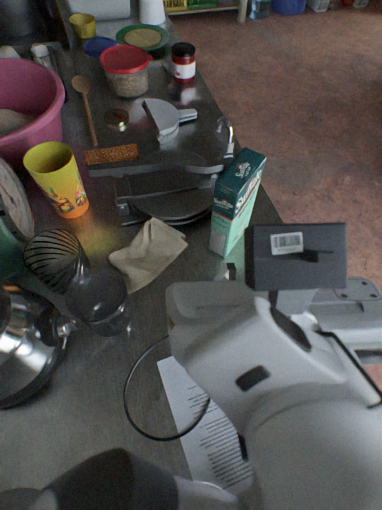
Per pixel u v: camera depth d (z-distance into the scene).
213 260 0.561
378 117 2.216
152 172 0.616
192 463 0.400
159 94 0.826
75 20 0.970
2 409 0.426
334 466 0.137
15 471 0.390
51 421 0.420
